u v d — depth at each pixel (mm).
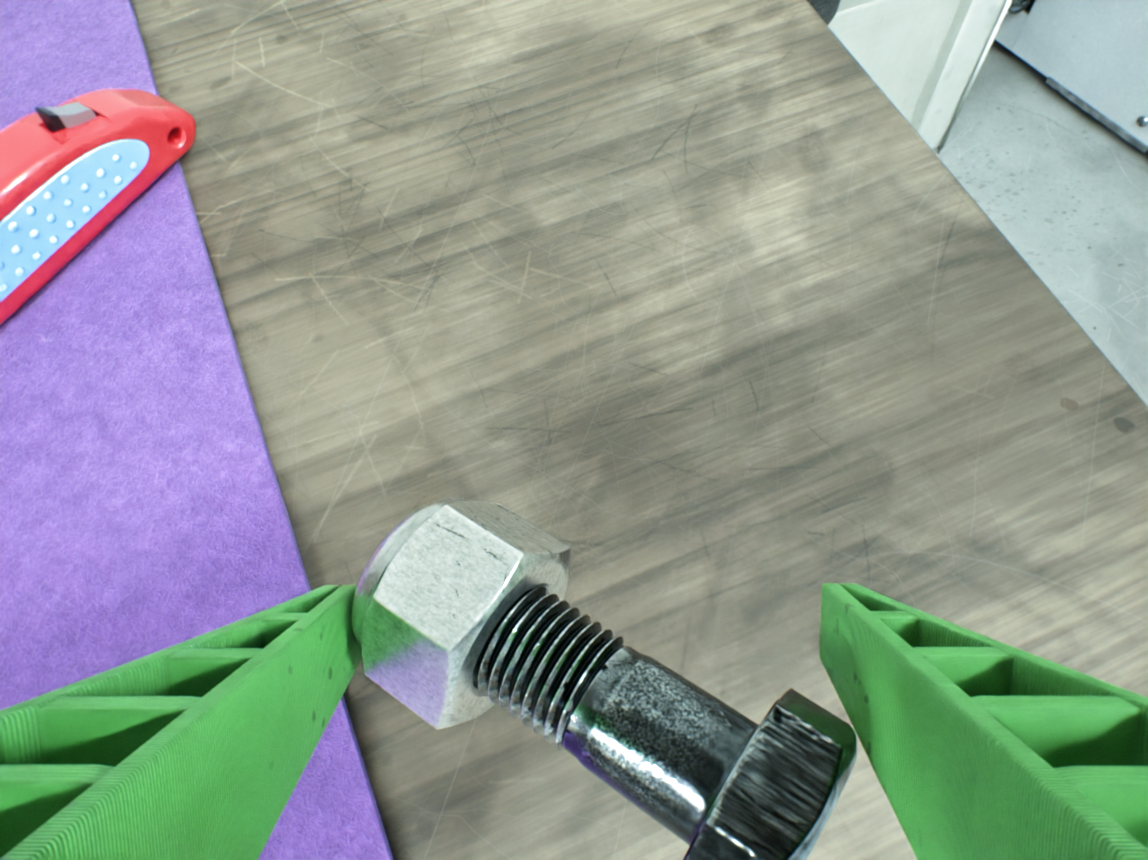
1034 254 1396
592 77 267
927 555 196
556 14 280
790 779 80
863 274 232
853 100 260
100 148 221
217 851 67
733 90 263
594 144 254
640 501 204
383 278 234
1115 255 1392
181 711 67
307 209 245
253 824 74
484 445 211
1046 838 52
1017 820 56
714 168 249
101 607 190
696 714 88
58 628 189
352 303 231
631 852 170
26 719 66
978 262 233
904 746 76
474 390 218
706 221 241
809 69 266
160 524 199
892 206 242
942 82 807
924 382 216
